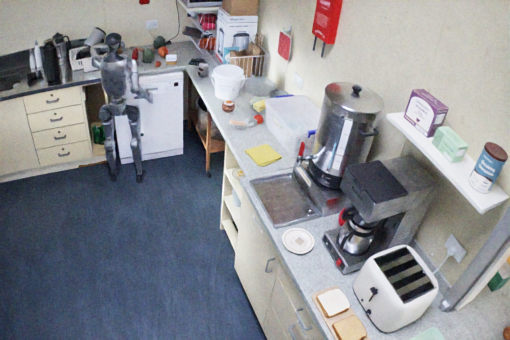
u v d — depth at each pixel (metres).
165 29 3.271
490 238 1.157
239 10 2.685
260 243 1.917
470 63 1.178
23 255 2.437
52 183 3.063
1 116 2.570
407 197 1.334
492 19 1.020
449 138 1.210
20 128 2.717
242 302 2.404
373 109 1.519
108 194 3.040
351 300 1.453
